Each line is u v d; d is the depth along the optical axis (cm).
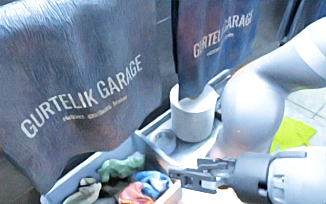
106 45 54.1
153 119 116.5
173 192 75.0
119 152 95.1
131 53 62.6
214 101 95.0
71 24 46.3
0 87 43.6
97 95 58.5
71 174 82.3
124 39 57.8
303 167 27.5
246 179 32.5
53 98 55.2
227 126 65.6
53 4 43.7
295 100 235.7
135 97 70.2
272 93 61.1
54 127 59.8
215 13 78.0
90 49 53.4
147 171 88.4
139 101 73.5
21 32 41.6
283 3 149.3
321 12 159.9
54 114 58.1
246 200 33.1
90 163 85.7
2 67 42.7
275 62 57.5
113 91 61.6
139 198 80.7
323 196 25.0
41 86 51.3
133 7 55.1
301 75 51.9
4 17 39.9
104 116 62.8
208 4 74.8
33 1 42.4
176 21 77.0
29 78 48.4
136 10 56.2
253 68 64.5
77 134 65.9
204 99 96.2
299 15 134.6
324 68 48.5
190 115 93.4
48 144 58.7
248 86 62.7
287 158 29.8
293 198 27.2
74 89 54.2
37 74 49.2
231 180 33.9
